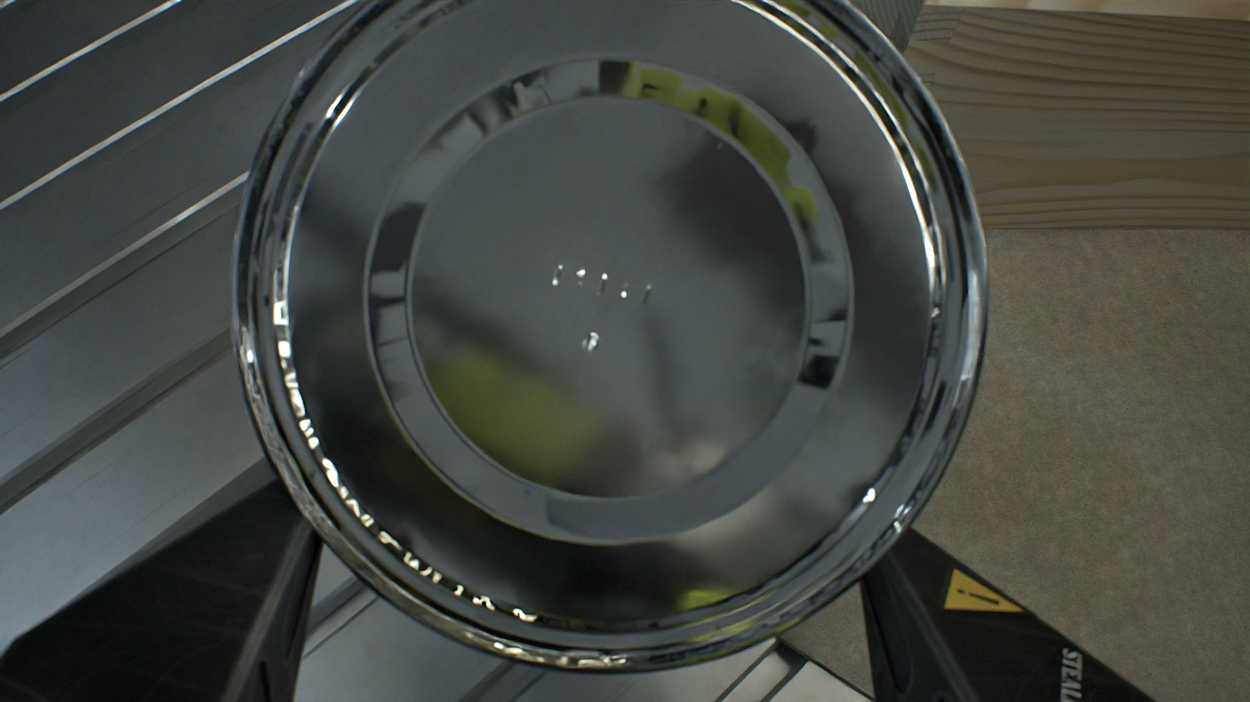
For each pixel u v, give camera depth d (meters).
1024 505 0.306
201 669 0.101
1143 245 0.356
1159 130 0.307
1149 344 0.336
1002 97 0.291
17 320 0.319
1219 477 0.315
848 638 0.284
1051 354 0.332
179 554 0.120
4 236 0.333
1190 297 0.347
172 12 0.391
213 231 0.338
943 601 0.133
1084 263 0.350
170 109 0.365
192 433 0.304
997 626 0.129
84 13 0.382
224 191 0.348
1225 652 0.288
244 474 0.300
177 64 0.372
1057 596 0.293
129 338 0.318
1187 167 0.325
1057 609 0.292
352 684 0.274
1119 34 0.268
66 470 0.296
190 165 0.351
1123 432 0.320
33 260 0.329
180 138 0.356
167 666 0.101
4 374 0.309
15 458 0.297
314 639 0.290
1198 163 0.324
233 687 0.100
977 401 0.322
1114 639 0.288
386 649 0.279
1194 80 0.286
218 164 0.352
